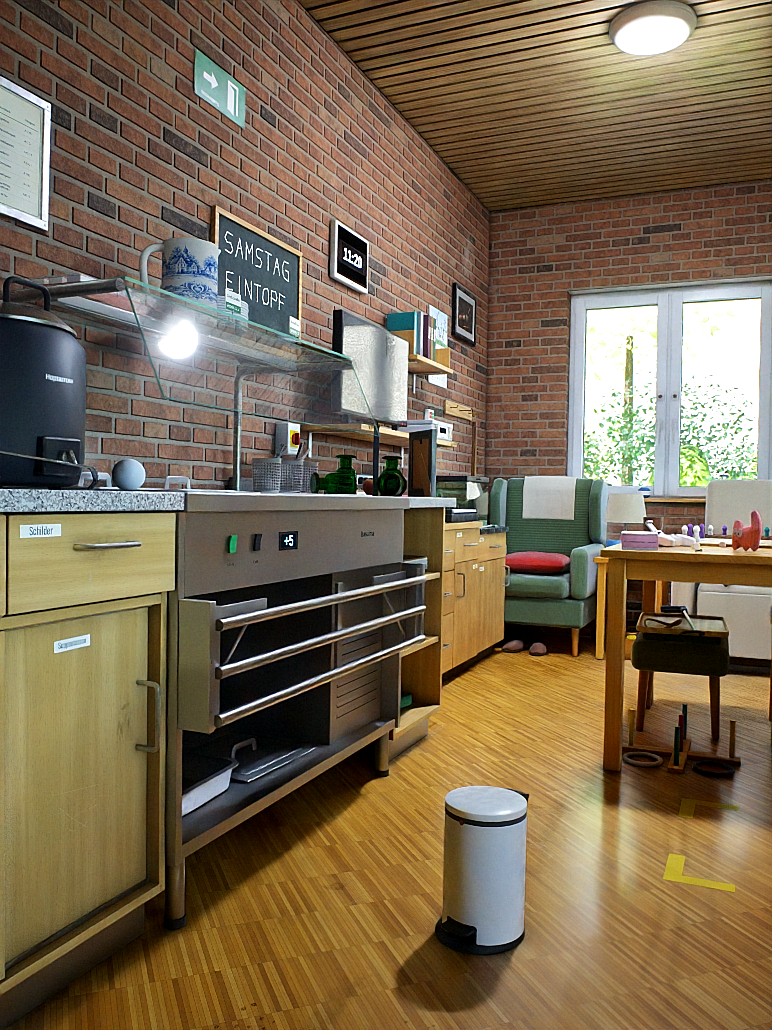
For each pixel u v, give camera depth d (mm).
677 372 5379
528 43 3618
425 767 2772
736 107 4157
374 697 2664
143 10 2498
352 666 2170
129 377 2500
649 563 2714
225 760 2050
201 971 1551
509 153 4814
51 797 1424
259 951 1625
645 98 4092
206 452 2857
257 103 3086
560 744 3060
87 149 2314
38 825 1398
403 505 2642
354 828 2248
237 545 1831
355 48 3689
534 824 2297
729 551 2736
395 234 4300
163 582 1609
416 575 2634
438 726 3276
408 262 4459
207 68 2793
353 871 1987
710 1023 1415
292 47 3310
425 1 3322
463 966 1586
